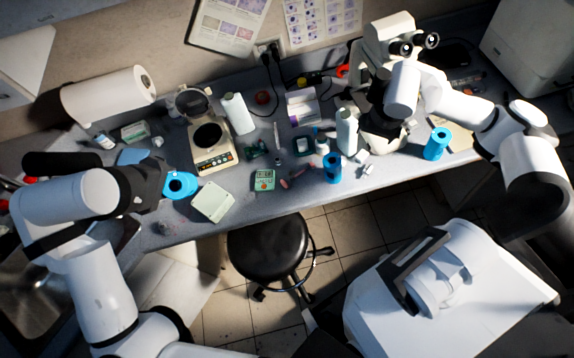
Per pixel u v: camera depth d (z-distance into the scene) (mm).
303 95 1096
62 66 1031
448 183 1680
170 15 970
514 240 421
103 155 1257
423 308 311
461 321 375
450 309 386
